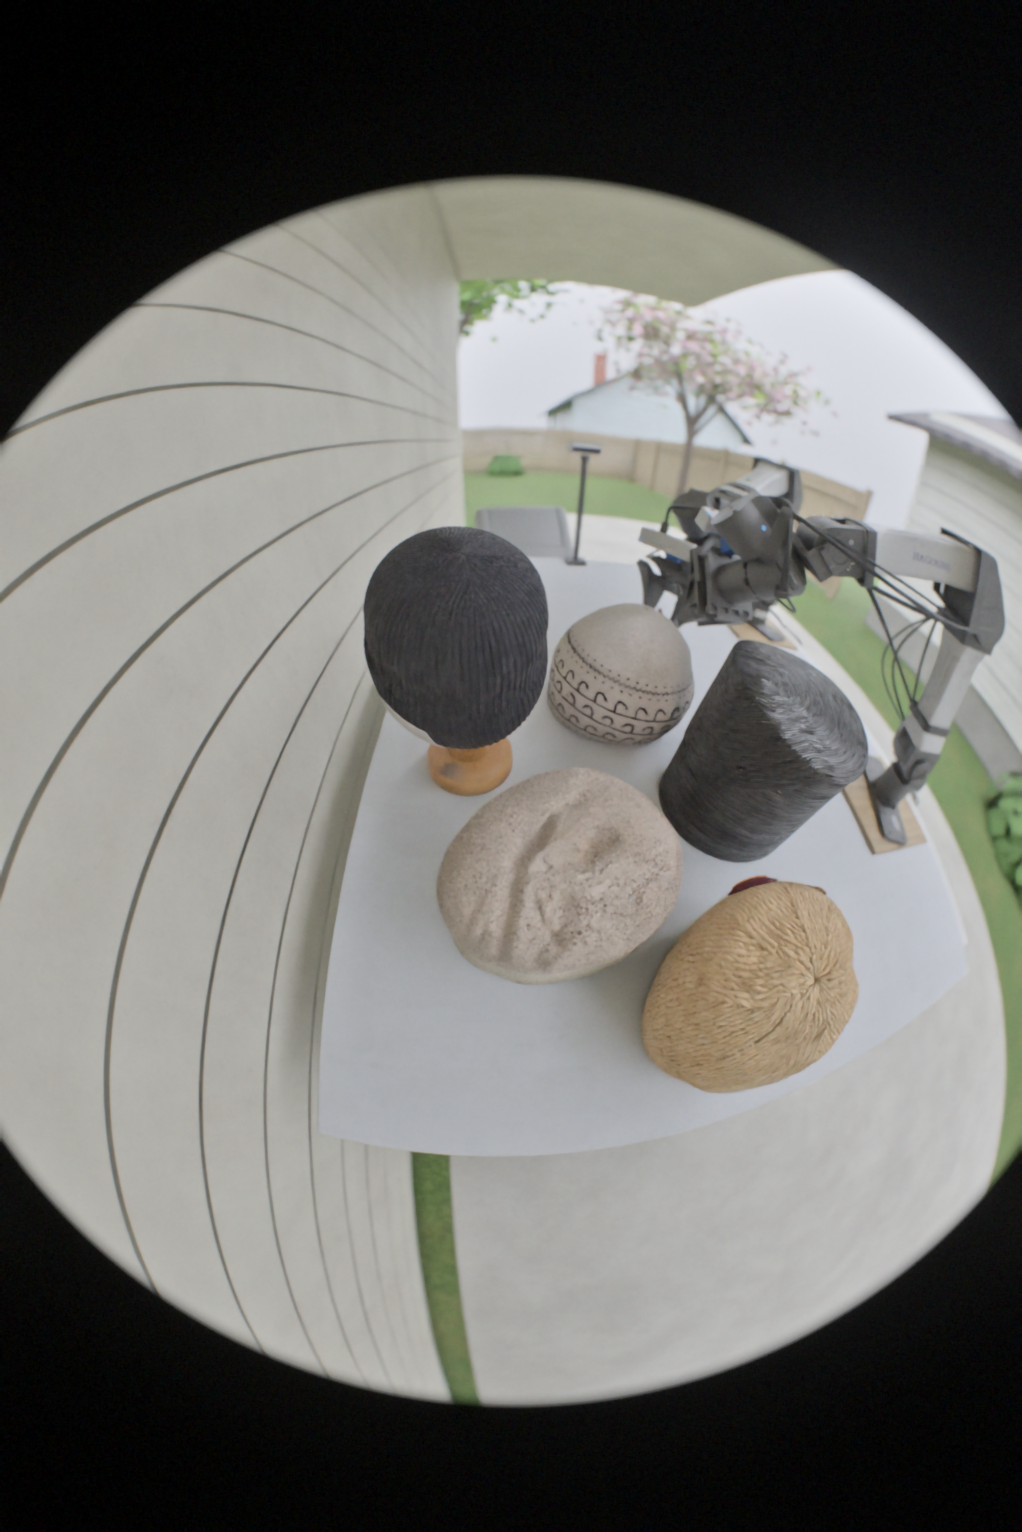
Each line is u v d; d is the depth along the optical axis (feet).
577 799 0.837
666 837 0.863
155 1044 0.487
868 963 0.971
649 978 1.049
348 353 0.966
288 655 1.355
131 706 0.574
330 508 1.478
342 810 1.983
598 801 0.818
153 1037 0.490
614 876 0.763
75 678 0.380
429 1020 0.970
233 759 1.035
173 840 0.739
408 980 1.044
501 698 0.947
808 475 9.554
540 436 26.664
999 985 1.850
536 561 3.208
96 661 0.435
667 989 0.809
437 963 1.083
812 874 1.245
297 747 1.486
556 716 1.726
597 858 0.775
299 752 1.505
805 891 0.764
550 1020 0.979
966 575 0.449
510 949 0.770
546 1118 0.789
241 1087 0.748
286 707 1.378
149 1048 0.460
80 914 0.383
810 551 0.785
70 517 0.206
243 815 1.088
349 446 1.469
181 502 0.542
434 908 1.196
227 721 0.993
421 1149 0.711
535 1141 0.742
